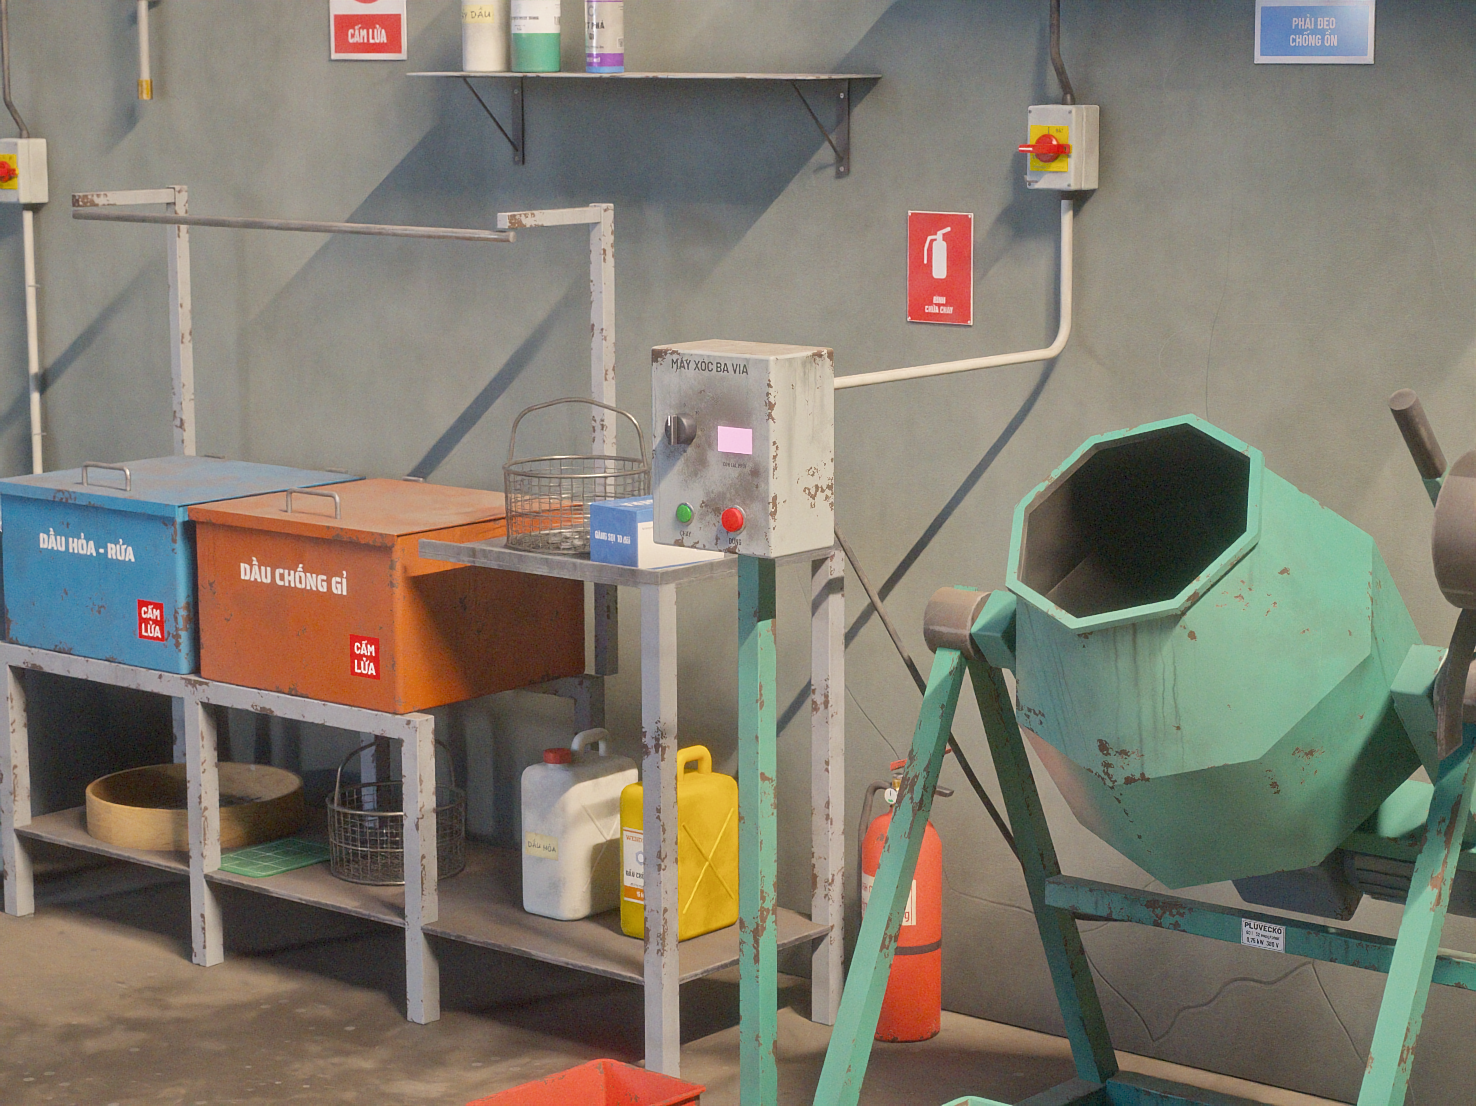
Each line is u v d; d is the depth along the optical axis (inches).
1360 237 190.90
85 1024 216.16
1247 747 164.22
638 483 214.41
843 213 214.97
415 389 242.66
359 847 224.02
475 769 243.71
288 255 249.62
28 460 273.09
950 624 182.11
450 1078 204.65
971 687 213.19
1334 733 166.66
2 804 241.71
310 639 217.82
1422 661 164.87
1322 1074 199.83
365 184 243.28
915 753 181.92
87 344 266.26
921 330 212.11
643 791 200.20
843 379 186.72
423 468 243.18
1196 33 196.19
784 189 217.88
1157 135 198.84
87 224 264.33
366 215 243.63
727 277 222.01
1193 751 165.24
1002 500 209.70
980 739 213.26
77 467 269.09
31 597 236.38
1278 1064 201.77
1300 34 191.55
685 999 220.91
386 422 245.08
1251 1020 202.62
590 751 219.90
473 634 217.72
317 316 248.42
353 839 237.06
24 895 242.50
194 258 256.56
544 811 214.45
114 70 259.79
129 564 228.85
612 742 234.39
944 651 182.93
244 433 255.42
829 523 180.40
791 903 225.48
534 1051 209.92
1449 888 161.62
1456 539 149.63
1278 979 200.98
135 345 262.44
